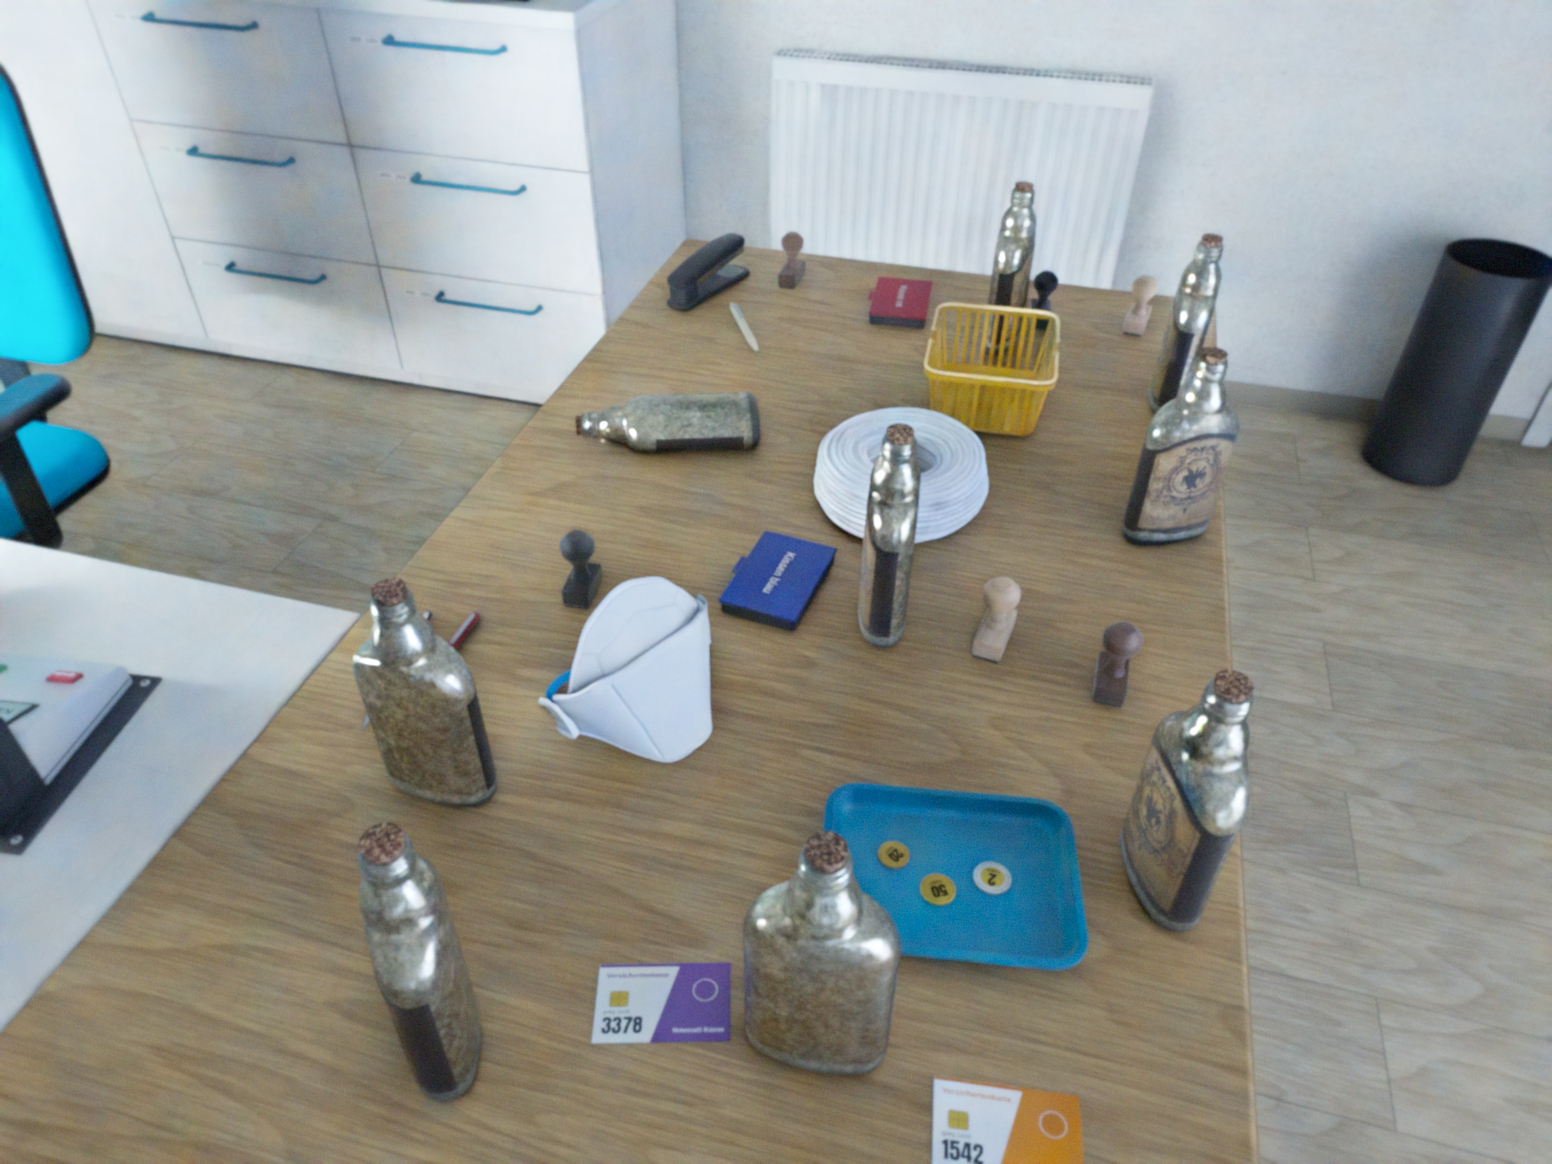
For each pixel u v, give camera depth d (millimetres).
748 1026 671
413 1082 672
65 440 1723
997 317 1296
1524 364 2490
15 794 809
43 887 778
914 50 2435
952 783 851
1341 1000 1518
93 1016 705
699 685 866
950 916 758
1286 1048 1465
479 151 2265
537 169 2254
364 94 2259
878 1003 618
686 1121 654
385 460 2523
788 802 836
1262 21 2227
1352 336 2553
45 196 1583
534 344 2522
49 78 2446
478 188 2274
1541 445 2578
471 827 817
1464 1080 1435
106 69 2392
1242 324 2604
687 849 803
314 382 2791
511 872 787
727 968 729
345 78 2249
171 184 2529
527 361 2557
